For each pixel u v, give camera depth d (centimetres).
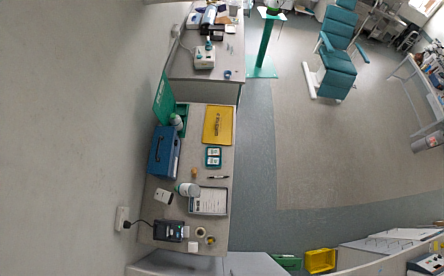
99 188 55.4
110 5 47.4
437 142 134.1
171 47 125.0
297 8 318.4
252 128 200.9
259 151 188.7
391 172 169.8
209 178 100.4
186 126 114.9
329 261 125.7
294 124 203.2
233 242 147.7
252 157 185.8
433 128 200.9
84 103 46.2
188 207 90.7
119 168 70.4
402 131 198.3
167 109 102.5
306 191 167.8
